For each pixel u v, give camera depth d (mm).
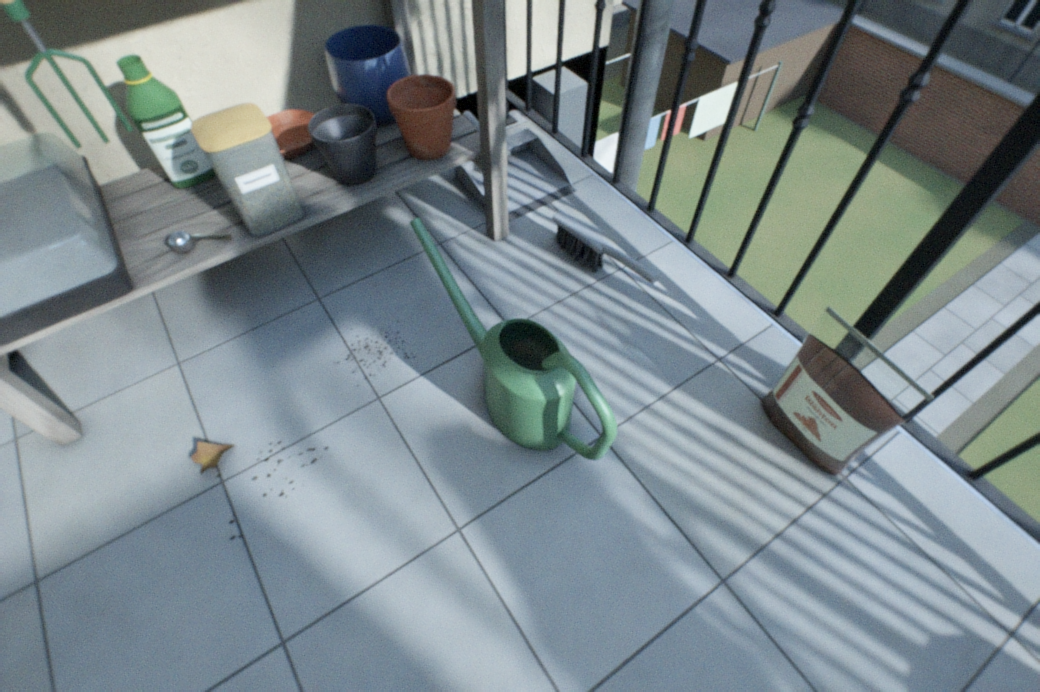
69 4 897
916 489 919
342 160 988
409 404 1023
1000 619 801
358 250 1260
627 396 1030
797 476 935
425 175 1075
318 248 1265
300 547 871
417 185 1394
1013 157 596
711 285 1191
